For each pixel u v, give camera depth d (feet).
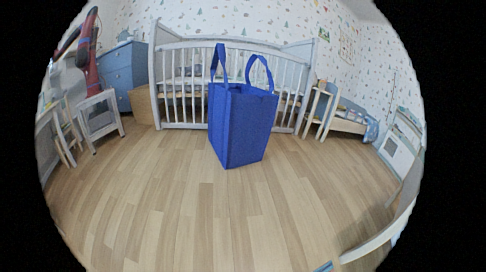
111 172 1.481
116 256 0.420
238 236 1.095
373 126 2.793
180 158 2.141
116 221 0.839
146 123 3.118
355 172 1.940
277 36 3.465
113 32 2.178
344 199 1.374
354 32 2.387
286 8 2.649
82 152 1.553
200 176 1.845
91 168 1.337
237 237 1.084
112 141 2.236
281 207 1.439
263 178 1.910
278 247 0.944
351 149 2.909
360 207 1.098
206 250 0.912
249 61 1.825
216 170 1.994
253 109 1.542
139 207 1.167
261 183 1.818
